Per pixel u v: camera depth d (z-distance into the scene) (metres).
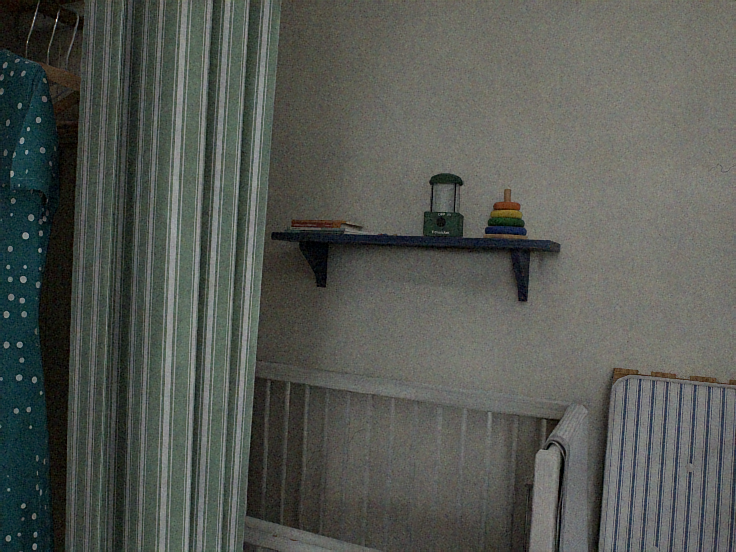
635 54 1.586
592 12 1.631
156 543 0.750
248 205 0.896
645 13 1.576
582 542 1.446
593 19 1.629
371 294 1.889
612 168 1.607
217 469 0.828
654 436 1.459
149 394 0.752
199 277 0.772
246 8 0.827
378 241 1.695
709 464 1.405
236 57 0.821
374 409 1.880
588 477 1.621
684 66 1.537
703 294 1.515
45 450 0.857
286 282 2.015
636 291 1.579
